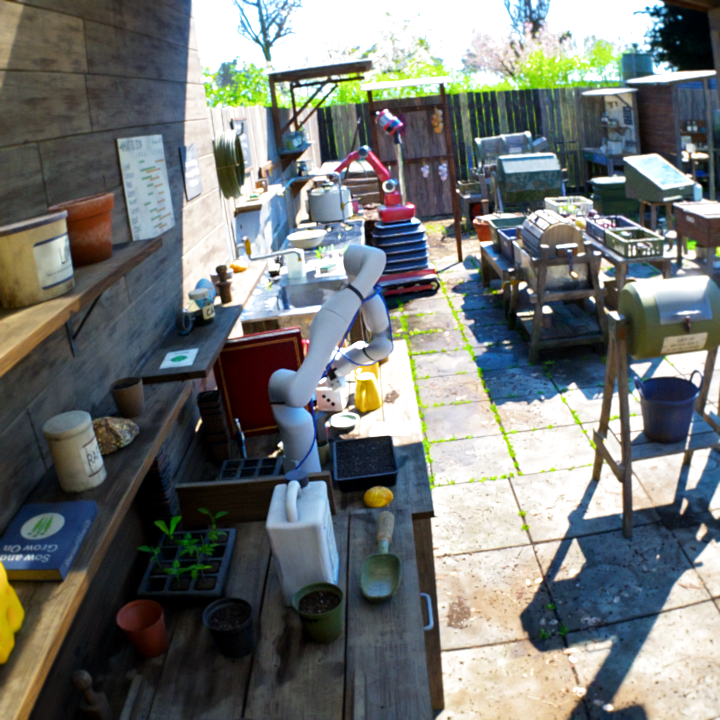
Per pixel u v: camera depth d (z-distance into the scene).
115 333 1.587
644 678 1.968
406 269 6.489
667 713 1.797
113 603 1.274
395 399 2.406
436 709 2.021
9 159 1.098
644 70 9.897
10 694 0.625
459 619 2.428
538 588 2.523
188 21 2.472
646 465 3.224
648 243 4.551
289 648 1.177
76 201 1.234
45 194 1.255
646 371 4.266
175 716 1.026
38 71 1.209
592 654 2.132
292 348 2.179
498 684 2.089
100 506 1.017
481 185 8.964
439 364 4.841
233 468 1.963
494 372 4.583
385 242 6.388
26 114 1.160
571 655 2.153
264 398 2.220
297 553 1.235
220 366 2.164
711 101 10.694
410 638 1.170
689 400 2.639
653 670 1.991
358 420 2.286
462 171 11.297
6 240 0.902
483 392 4.309
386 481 1.855
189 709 1.040
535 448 3.563
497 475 3.369
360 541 1.479
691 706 1.794
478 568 2.708
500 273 5.551
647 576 2.458
